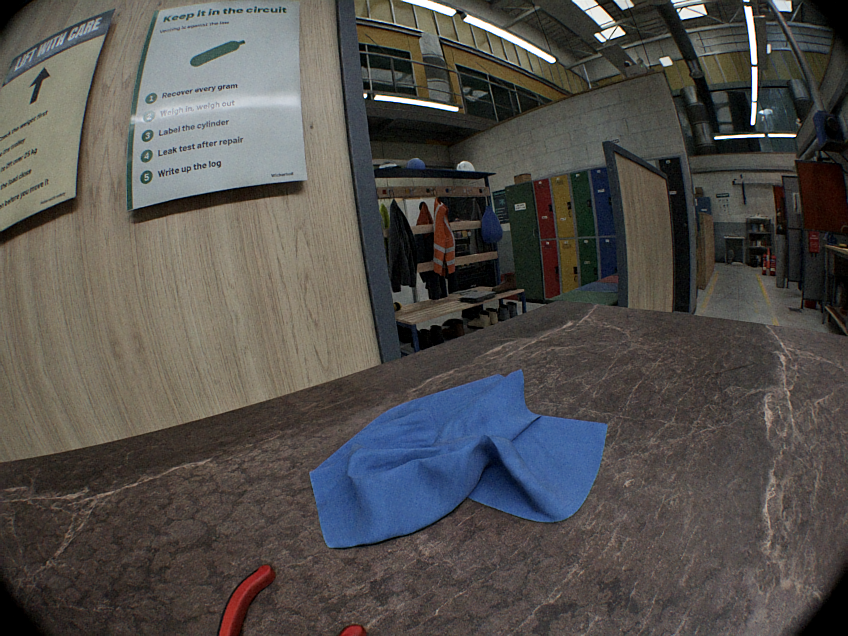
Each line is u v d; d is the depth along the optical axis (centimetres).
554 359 39.5
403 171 263.6
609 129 310.0
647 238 141.6
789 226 238.6
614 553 11.3
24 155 14.7
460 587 11.9
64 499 12.2
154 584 9.0
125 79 25.6
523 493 17.5
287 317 48.9
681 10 370.4
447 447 20.9
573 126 351.7
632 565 10.0
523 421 25.3
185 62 30.0
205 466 23.4
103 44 19.2
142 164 30.5
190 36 28.7
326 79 46.6
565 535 13.8
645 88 245.5
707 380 24.2
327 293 52.3
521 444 23.6
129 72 25.6
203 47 30.9
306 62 43.8
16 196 15.6
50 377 24.4
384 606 11.0
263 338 46.9
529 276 440.6
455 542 15.2
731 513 9.3
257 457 25.5
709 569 6.9
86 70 18.3
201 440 28.2
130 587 7.7
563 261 385.2
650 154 276.5
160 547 12.4
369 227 54.0
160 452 24.9
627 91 267.1
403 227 260.3
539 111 387.0
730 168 470.2
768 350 23.7
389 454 20.5
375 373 44.3
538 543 13.8
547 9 360.2
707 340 32.9
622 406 25.3
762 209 425.1
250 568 12.9
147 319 35.9
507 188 432.5
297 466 24.2
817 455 6.9
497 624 9.1
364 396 37.3
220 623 7.6
